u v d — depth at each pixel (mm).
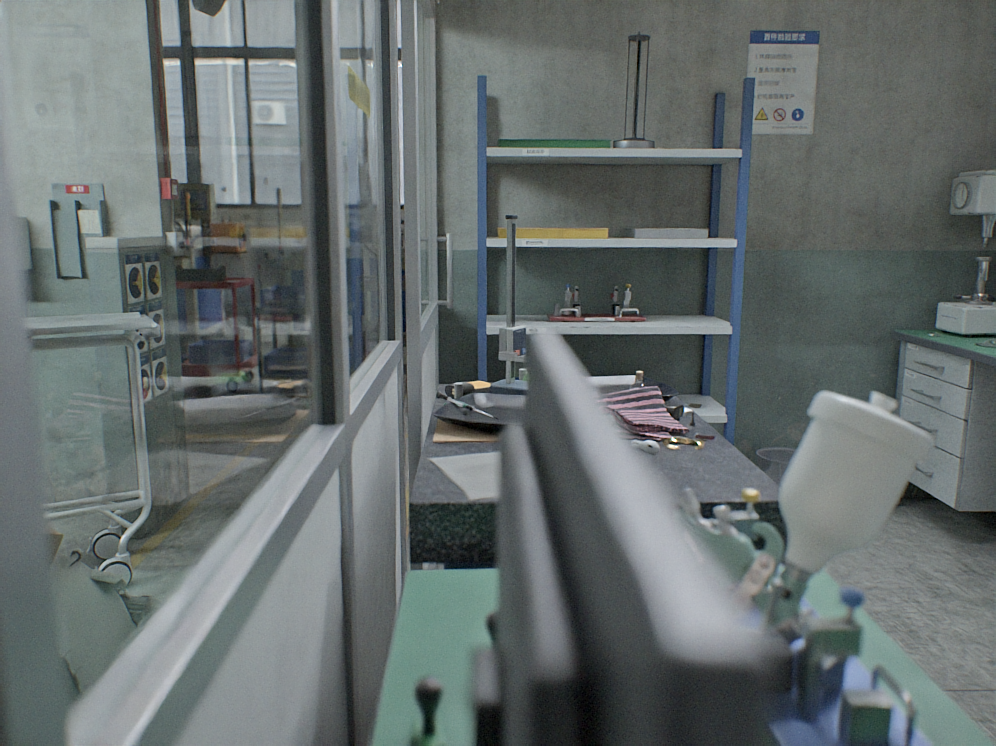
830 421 864
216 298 8618
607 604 234
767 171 3422
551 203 3424
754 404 3604
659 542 220
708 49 3328
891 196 3454
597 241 3053
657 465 1399
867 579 2850
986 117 3404
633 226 3450
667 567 204
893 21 3326
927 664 2301
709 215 3430
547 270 3474
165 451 3442
